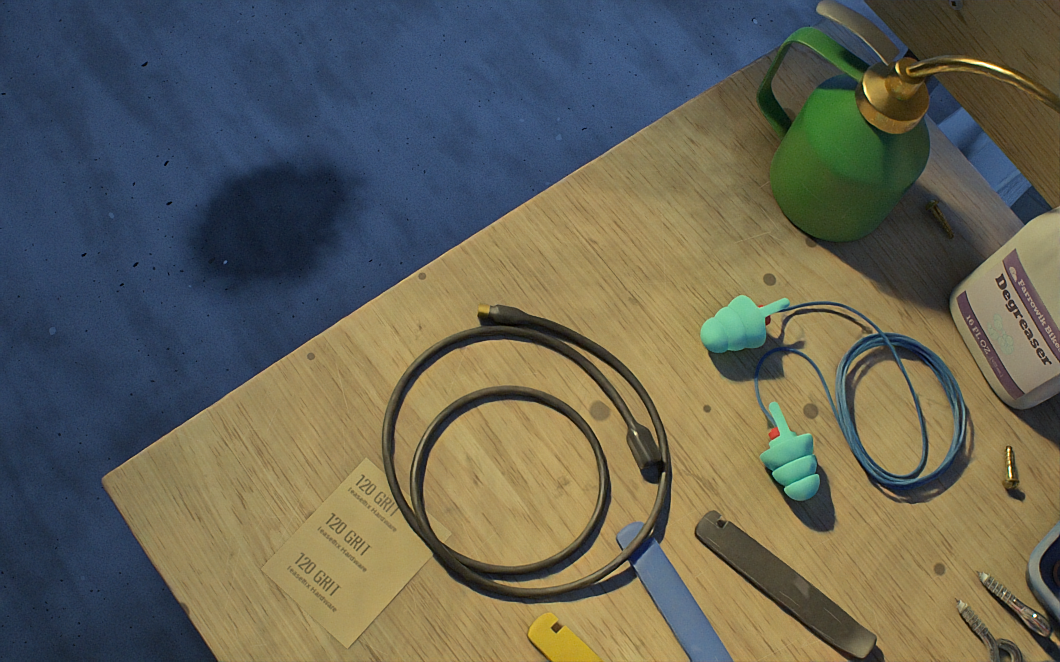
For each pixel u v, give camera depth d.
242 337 1.570
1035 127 0.656
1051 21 0.601
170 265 1.593
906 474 0.647
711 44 1.848
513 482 0.619
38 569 1.422
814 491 0.617
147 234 1.605
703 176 0.701
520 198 1.701
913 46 0.705
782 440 0.623
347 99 1.723
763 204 0.700
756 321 0.639
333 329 0.636
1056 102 0.531
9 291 1.548
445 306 0.649
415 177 1.691
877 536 0.635
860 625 0.610
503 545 0.606
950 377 0.665
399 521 0.603
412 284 0.651
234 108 1.694
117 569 1.438
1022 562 0.640
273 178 1.661
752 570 0.612
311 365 0.627
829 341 0.673
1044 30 0.609
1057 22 0.598
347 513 0.601
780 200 0.693
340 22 1.771
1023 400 0.657
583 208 0.683
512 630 0.591
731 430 0.646
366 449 0.615
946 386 0.674
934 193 0.721
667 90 1.804
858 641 0.605
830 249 0.696
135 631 1.413
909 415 0.664
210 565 0.582
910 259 0.701
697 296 0.672
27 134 1.636
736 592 0.613
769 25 1.879
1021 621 0.628
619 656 0.593
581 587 0.598
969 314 0.669
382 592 0.589
